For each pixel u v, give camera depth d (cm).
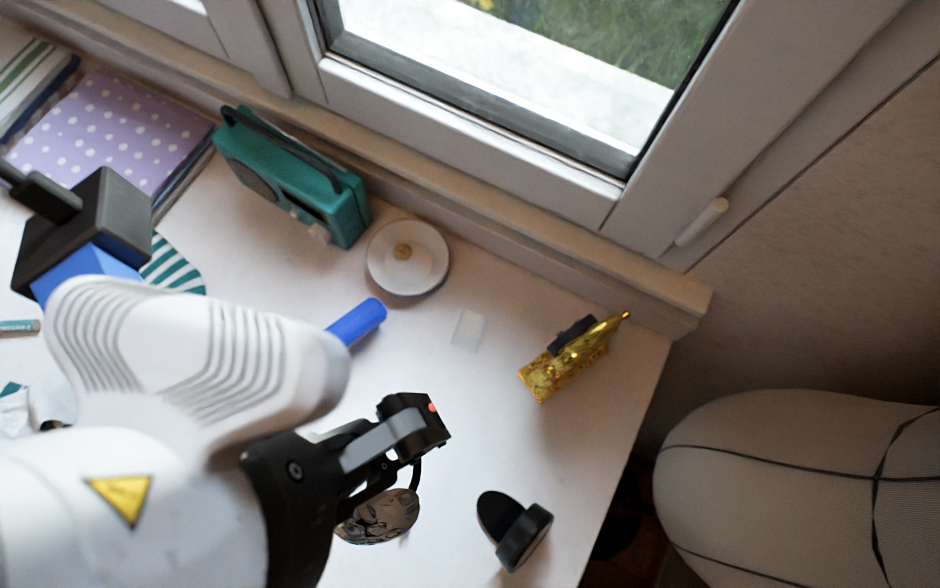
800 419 42.2
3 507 9.0
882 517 31.7
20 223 70.2
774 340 58.3
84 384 14.0
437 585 56.3
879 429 35.9
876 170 34.2
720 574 46.4
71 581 9.1
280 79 55.7
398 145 61.2
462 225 66.8
